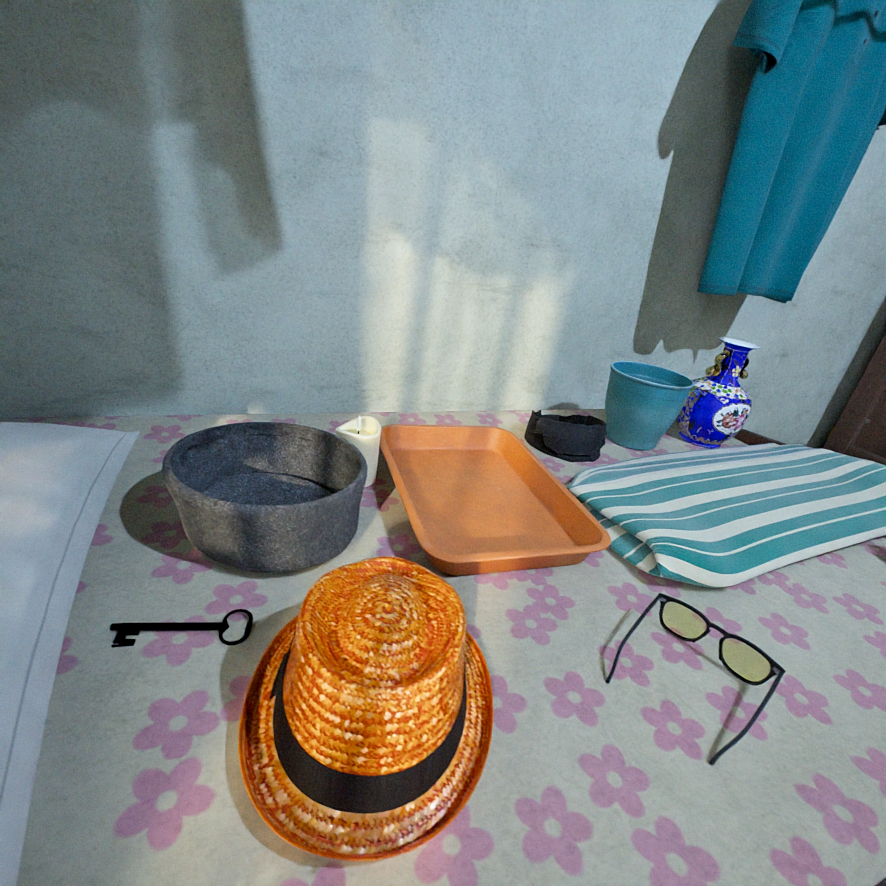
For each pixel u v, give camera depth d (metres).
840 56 0.973
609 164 1.090
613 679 0.526
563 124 1.009
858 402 1.776
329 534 0.575
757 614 0.663
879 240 1.586
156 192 0.796
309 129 0.839
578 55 0.959
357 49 0.816
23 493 0.486
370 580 0.456
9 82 0.677
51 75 0.690
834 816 0.424
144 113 0.747
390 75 0.851
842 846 0.403
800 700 0.541
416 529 0.636
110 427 0.828
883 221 1.552
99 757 0.380
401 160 0.918
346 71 0.823
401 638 0.391
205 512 0.525
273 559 0.555
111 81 0.717
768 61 0.941
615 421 1.113
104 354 0.869
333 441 0.696
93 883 0.314
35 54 0.675
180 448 0.629
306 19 0.773
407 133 0.902
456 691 0.398
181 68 0.741
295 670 0.379
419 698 0.359
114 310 0.845
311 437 0.711
